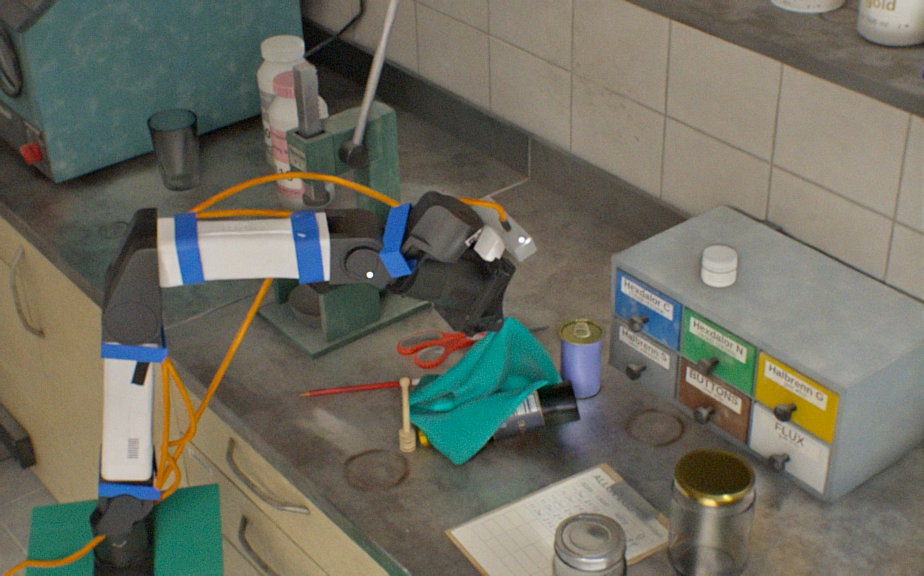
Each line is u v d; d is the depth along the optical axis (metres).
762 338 1.674
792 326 1.693
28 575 1.735
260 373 1.941
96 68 2.339
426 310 2.057
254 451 1.913
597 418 1.836
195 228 1.519
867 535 1.640
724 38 1.504
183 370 1.958
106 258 2.206
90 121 2.374
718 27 1.505
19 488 3.097
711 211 1.924
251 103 2.560
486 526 1.667
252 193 2.365
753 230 1.880
